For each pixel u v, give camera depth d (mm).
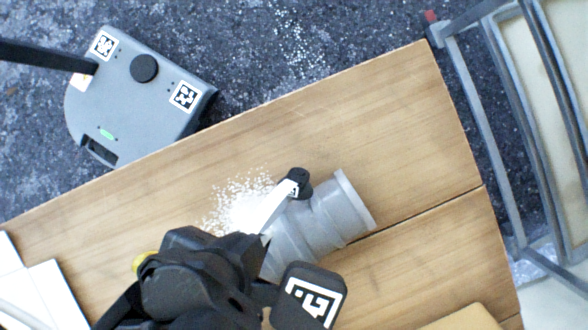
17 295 617
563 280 931
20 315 251
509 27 957
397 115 586
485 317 546
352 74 584
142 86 1172
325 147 591
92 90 1176
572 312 958
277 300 345
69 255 612
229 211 600
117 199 603
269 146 593
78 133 1186
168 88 1171
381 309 605
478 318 554
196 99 1171
